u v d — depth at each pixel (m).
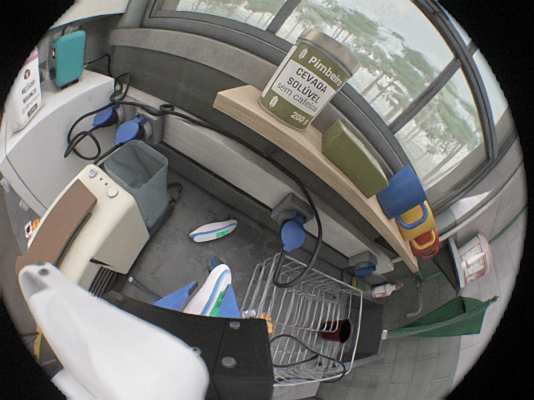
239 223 0.485
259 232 0.503
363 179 0.185
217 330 0.066
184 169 0.439
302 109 0.157
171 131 0.309
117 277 0.218
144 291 0.262
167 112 0.257
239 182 0.367
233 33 0.190
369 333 0.582
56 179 0.154
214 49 0.177
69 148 0.150
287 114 0.165
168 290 0.293
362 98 0.223
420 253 0.251
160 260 0.320
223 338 0.059
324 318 0.436
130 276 0.260
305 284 0.480
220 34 0.194
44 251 0.051
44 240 0.056
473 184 0.142
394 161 0.282
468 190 0.168
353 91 0.221
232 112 0.164
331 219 0.359
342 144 0.167
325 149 0.182
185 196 0.440
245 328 0.069
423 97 0.143
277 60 0.224
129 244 0.209
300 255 0.535
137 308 0.068
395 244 0.229
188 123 0.287
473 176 0.133
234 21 0.167
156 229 0.329
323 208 0.359
